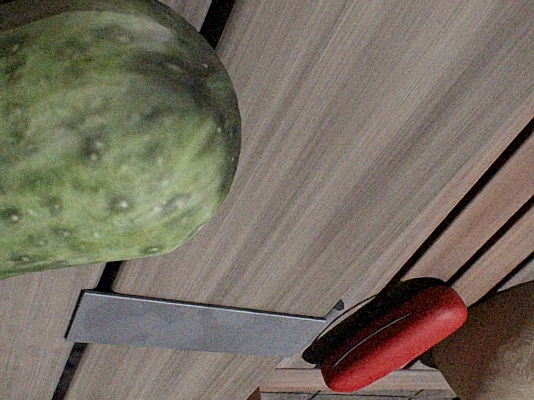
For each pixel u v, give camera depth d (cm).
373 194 16.5
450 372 48.3
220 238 16.7
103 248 8.2
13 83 7.0
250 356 23.3
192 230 8.9
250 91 12.7
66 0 7.5
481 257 39.7
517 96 14.5
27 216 7.5
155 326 19.5
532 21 12.7
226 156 8.7
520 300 43.5
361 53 12.5
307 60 12.3
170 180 7.7
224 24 11.4
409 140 15.0
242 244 17.1
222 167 8.7
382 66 12.9
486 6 12.2
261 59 12.1
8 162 7.1
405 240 35.9
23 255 8.1
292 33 11.7
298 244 17.7
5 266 8.3
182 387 24.3
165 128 7.4
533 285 43.8
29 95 6.9
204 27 44.7
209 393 25.4
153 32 7.7
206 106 8.1
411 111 14.2
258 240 17.1
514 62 13.6
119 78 7.1
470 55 13.1
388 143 14.9
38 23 7.2
